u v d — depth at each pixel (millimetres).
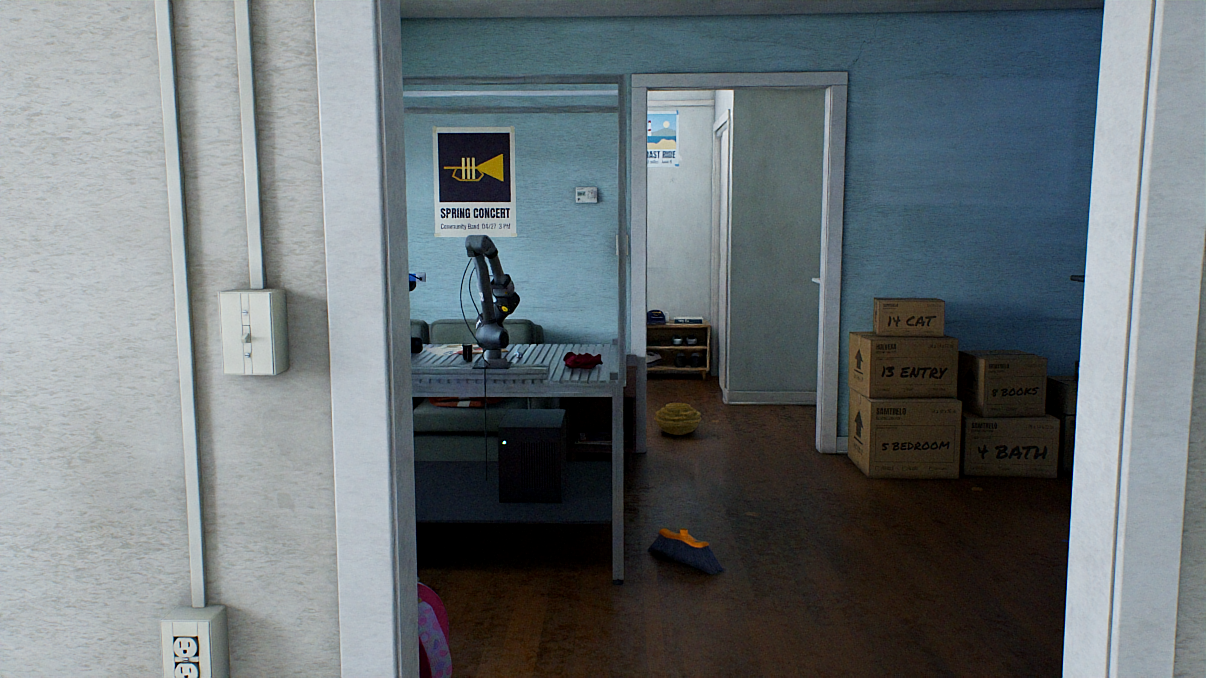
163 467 1405
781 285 6673
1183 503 1349
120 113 1341
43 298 1378
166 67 1318
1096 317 1419
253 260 1348
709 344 7731
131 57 1330
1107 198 1388
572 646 2988
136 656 1444
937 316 4906
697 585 3473
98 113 1341
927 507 4395
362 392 1363
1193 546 1374
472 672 2823
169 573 1425
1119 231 1355
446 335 5019
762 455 5343
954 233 5220
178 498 1410
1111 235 1376
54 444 1405
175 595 1430
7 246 1369
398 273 1410
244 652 1438
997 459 4898
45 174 1355
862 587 3455
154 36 1326
